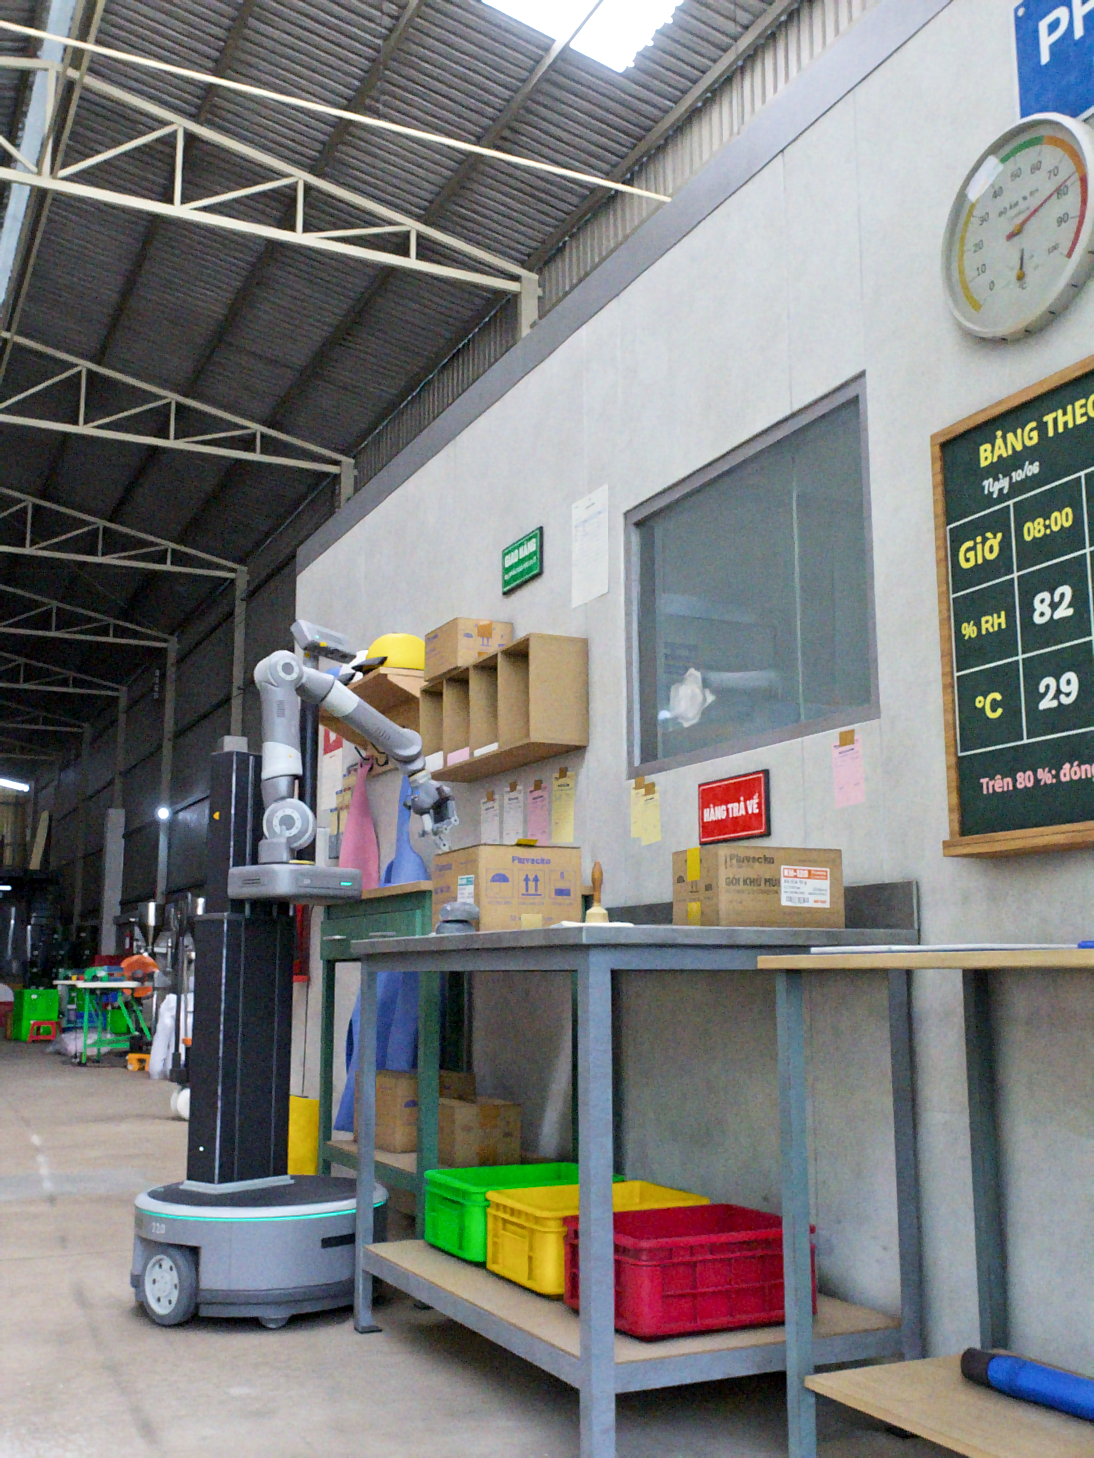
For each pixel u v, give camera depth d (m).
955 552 2.554
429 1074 3.473
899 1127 2.525
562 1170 3.365
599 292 3.940
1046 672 2.337
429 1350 3.015
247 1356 2.968
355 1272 3.209
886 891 2.660
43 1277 3.749
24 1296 3.525
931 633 2.617
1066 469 2.329
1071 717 2.282
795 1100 2.206
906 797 2.647
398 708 5.126
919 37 2.771
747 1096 3.037
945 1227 2.475
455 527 4.804
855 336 2.887
